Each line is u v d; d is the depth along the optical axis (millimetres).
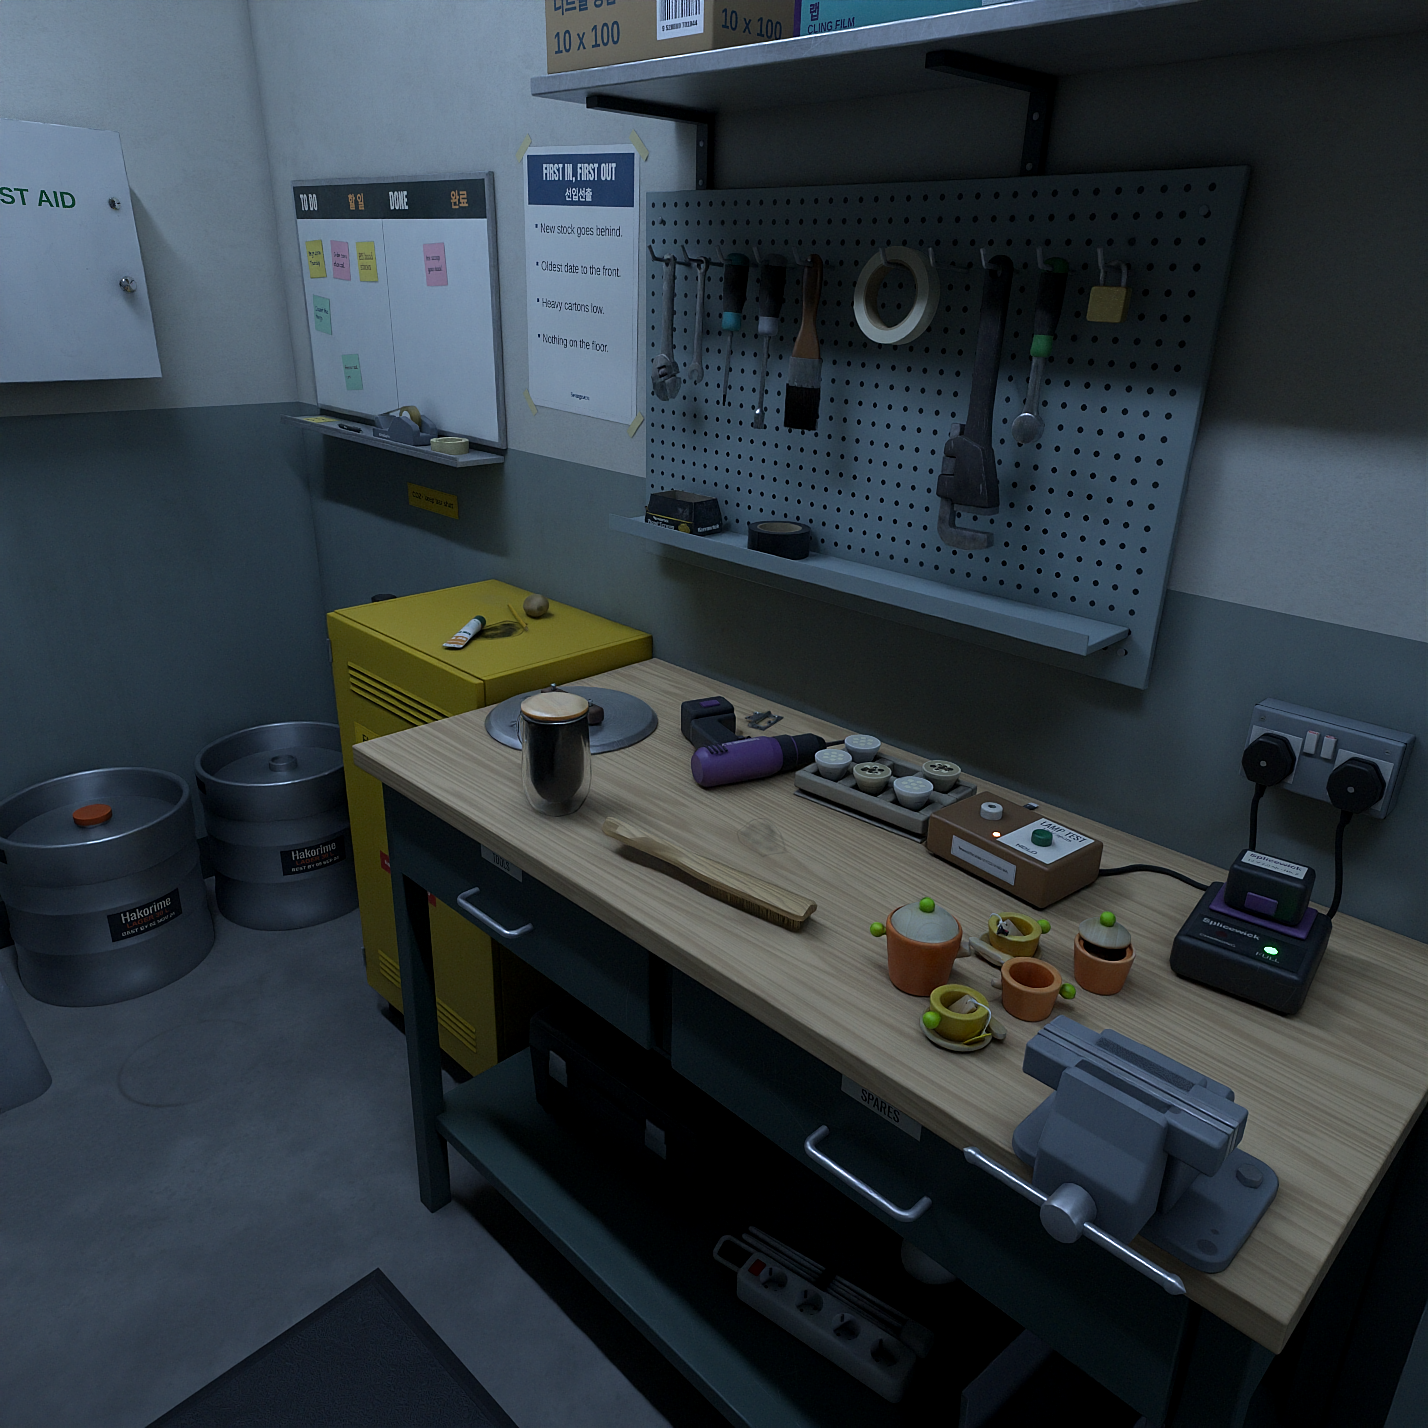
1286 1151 904
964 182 1319
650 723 1675
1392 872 1201
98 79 2269
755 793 1484
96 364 2269
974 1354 1478
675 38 1292
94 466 2456
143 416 2496
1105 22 973
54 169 2132
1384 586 1137
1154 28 995
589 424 1964
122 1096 2168
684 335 1705
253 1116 2123
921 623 1523
